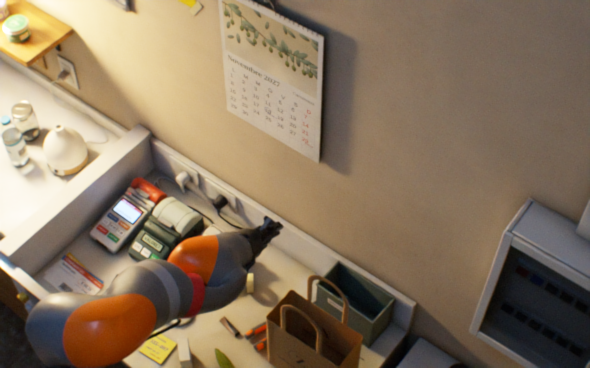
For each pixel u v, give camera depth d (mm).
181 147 2559
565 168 1588
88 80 2676
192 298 1675
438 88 1675
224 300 1749
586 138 1503
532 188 1685
